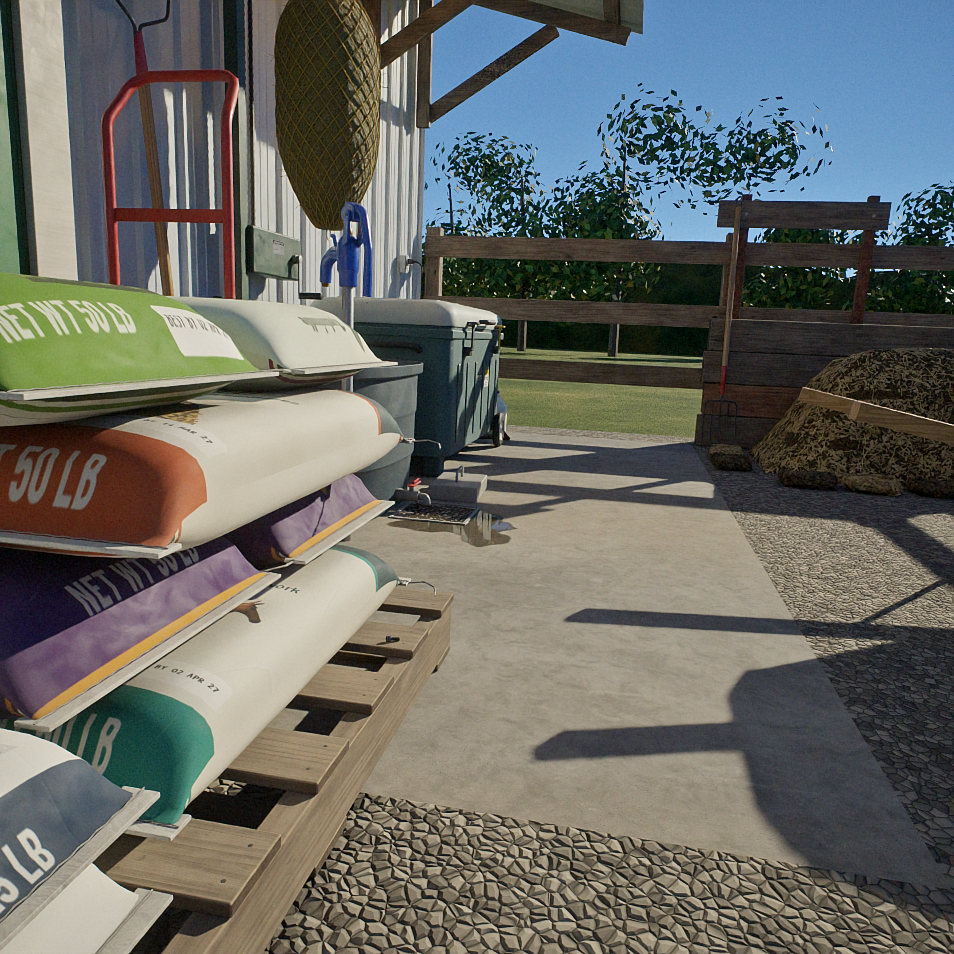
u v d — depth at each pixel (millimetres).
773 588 1980
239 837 743
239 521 798
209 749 759
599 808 1015
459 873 880
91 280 2007
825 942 803
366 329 3162
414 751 1132
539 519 2615
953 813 1040
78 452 696
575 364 4971
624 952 777
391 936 784
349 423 1081
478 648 1515
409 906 826
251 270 2640
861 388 3688
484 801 1019
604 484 3308
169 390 778
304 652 981
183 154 2365
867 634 1687
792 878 898
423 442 3213
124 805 588
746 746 1190
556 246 4855
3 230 1657
